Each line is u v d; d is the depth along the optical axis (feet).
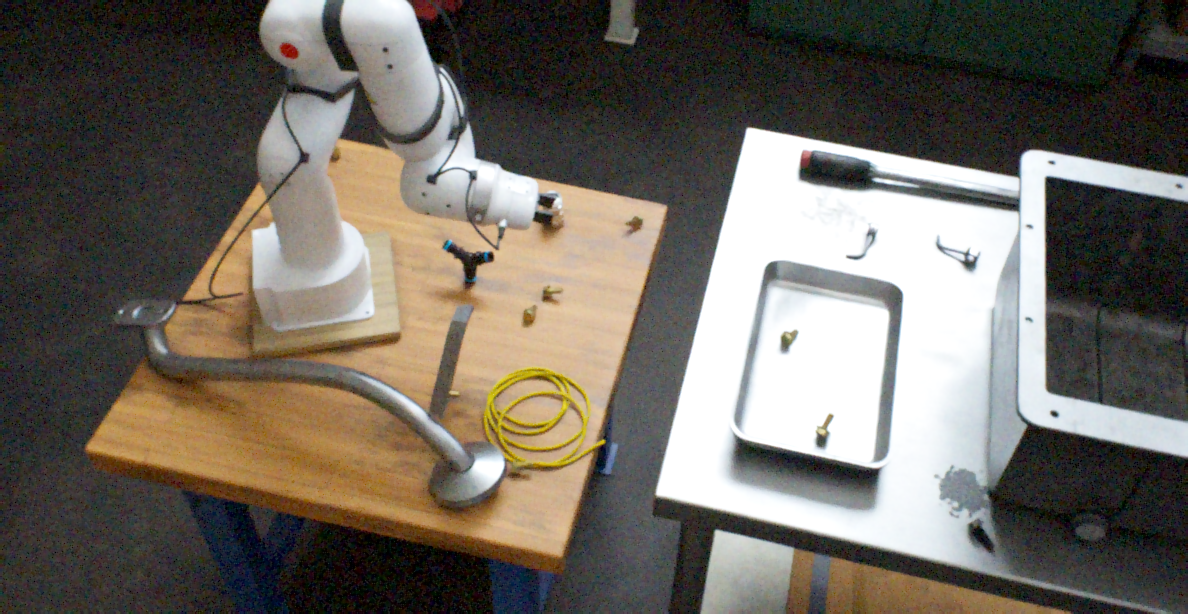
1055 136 9.382
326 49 4.067
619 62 9.703
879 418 4.207
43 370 7.358
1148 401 4.375
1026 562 3.915
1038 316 3.764
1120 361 4.494
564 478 4.702
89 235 8.113
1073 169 4.237
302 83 4.706
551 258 5.484
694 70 9.690
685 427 4.189
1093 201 4.250
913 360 4.452
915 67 9.874
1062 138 9.371
